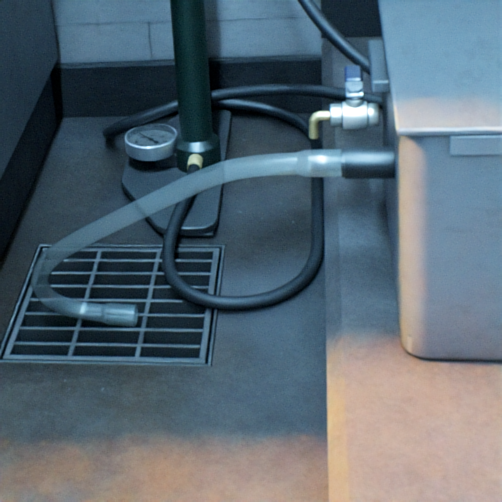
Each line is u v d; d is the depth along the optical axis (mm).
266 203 1262
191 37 1234
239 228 1224
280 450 925
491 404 799
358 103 961
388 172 859
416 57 846
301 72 1413
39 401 1008
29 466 937
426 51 853
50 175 1365
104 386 1018
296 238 1196
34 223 1275
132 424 970
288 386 993
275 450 926
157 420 971
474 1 929
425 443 772
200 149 1292
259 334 1061
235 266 1162
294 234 1203
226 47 1422
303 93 1252
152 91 1457
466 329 825
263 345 1046
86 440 958
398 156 808
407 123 756
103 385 1019
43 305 1149
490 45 851
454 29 884
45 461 941
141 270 1195
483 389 813
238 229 1222
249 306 1083
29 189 1330
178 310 1126
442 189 772
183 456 930
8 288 1168
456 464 752
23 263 1206
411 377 832
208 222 1211
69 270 1210
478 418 788
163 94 1456
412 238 798
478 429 779
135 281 1175
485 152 749
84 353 1080
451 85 799
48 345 1082
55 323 1127
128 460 932
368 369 844
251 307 1084
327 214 1054
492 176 761
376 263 962
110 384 1019
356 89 958
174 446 941
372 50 909
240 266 1161
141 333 1083
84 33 1442
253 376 1010
